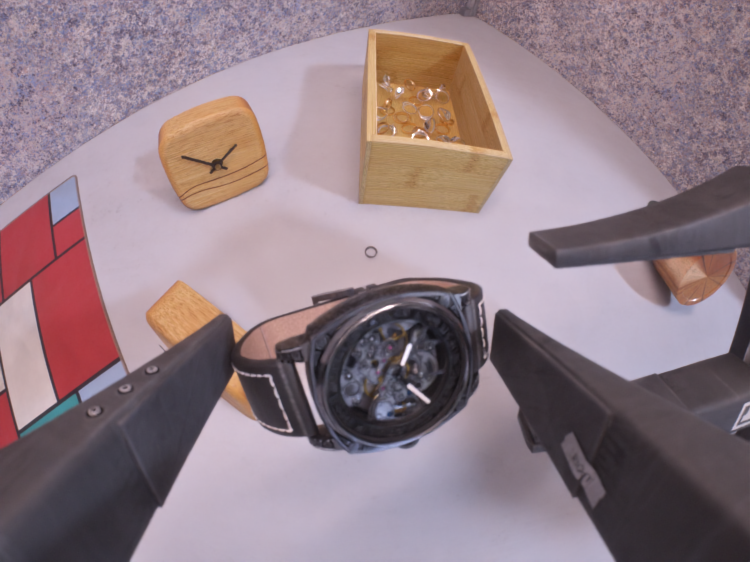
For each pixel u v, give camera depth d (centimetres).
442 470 24.9
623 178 42.5
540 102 46.7
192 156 26.4
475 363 9.7
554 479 25.1
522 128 42.8
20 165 28.3
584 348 30.6
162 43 31.7
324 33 47.1
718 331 34.0
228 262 30.0
